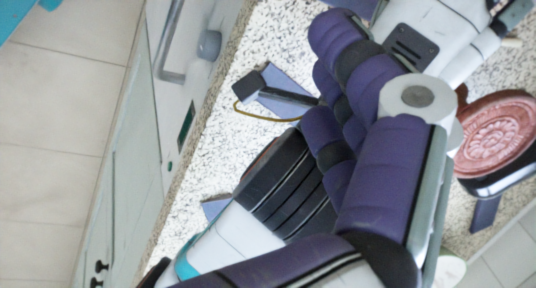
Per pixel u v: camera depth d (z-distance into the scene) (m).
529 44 0.552
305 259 0.064
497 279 0.825
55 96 1.501
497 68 0.567
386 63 0.092
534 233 0.777
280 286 0.062
